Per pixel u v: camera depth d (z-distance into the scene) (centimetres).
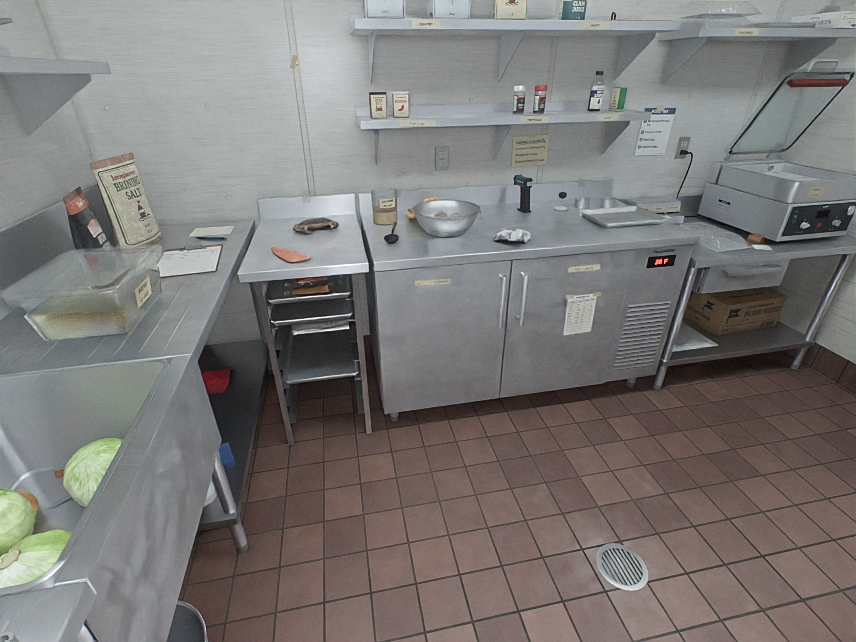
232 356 236.8
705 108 242.4
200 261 171.5
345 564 158.1
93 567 65.5
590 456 201.3
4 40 149.4
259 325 243.2
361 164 221.1
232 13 183.0
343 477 192.3
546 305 196.7
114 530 71.8
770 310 254.2
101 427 118.2
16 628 58.1
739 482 187.8
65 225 169.5
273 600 147.5
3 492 96.6
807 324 259.3
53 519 106.8
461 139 224.9
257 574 155.3
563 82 221.5
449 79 210.7
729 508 176.7
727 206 239.4
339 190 225.0
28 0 164.2
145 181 205.9
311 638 137.5
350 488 187.2
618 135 226.7
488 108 219.6
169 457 96.1
